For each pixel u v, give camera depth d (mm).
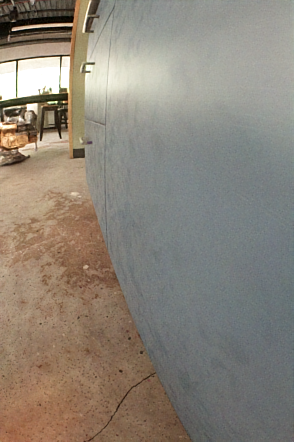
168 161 130
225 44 58
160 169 144
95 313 433
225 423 83
